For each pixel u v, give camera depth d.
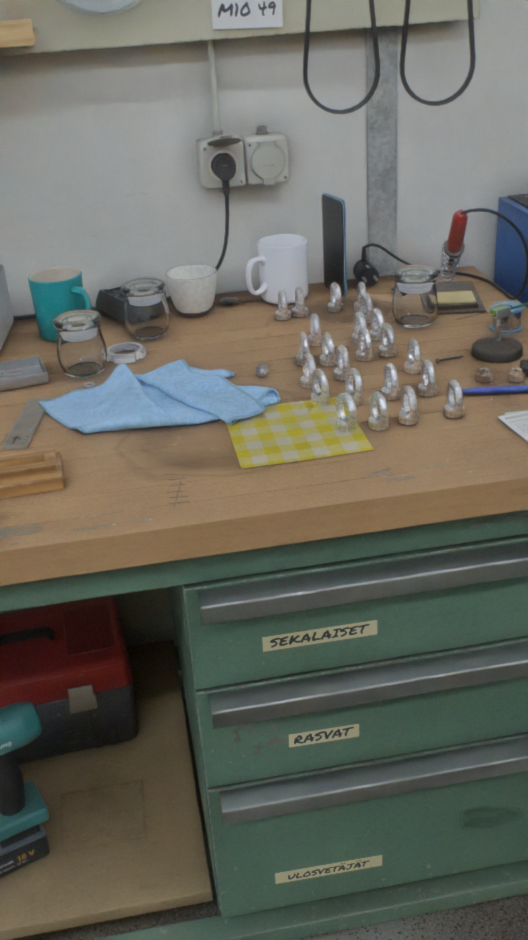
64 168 1.556
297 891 1.358
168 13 1.436
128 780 1.625
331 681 1.176
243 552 1.086
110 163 1.565
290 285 1.586
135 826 1.539
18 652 1.651
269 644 1.150
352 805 1.299
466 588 1.164
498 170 1.681
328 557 1.110
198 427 1.222
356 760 1.262
